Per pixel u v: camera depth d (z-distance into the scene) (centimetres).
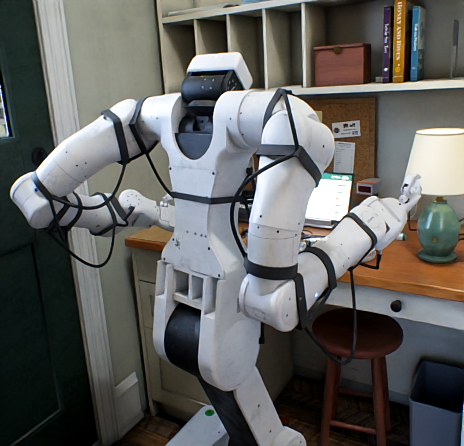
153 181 206.1
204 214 97.2
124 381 199.1
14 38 146.4
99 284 179.8
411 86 150.1
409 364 196.5
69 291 172.2
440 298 128.5
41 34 153.0
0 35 142.7
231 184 98.1
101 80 176.8
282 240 79.5
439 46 163.7
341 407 205.3
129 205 138.4
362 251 98.5
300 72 191.6
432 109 170.6
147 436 196.9
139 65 193.2
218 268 96.1
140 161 198.1
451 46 161.8
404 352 196.4
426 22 164.0
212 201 95.6
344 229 98.8
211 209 96.8
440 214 139.3
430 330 188.5
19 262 155.3
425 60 167.0
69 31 162.9
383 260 147.6
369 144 183.5
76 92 167.5
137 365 206.5
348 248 96.3
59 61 158.4
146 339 198.6
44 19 153.0
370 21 173.3
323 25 178.1
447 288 126.9
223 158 93.3
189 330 101.7
